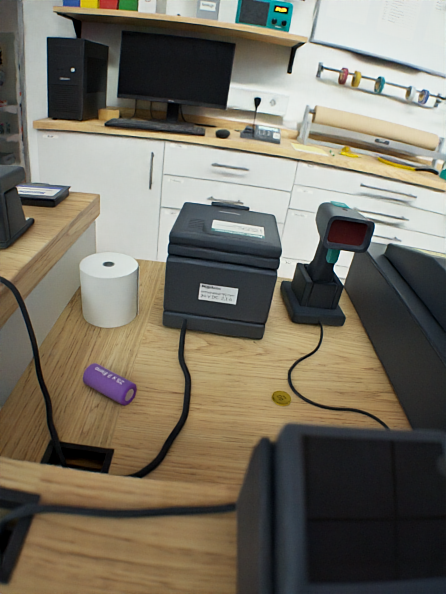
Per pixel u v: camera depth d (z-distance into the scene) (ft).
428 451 0.489
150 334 1.718
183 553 0.584
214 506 0.652
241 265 1.609
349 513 0.422
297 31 5.583
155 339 1.693
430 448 0.493
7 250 1.382
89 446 1.165
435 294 1.509
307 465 0.458
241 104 6.063
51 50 4.609
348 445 0.483
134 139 5.246
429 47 5.582
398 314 1.655
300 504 0.425
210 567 0.569
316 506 0.424
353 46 5.649
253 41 5.686
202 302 1.681
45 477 0.657
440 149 6.188
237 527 0.608
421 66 5.763
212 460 1.203
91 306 1.655
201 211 1.791
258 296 1.654
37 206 1.815
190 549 0.591
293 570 0.375
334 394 1.554
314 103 6.236
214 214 1.780
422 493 0.447
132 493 0.664
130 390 1.328
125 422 1.279
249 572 0.462
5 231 1.345
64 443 1.156
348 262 6.333
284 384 1.566
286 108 6.091
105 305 1.642
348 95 6.139
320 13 5.382
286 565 0.383
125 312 1.713
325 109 5.877
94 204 2.030
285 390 1.536
